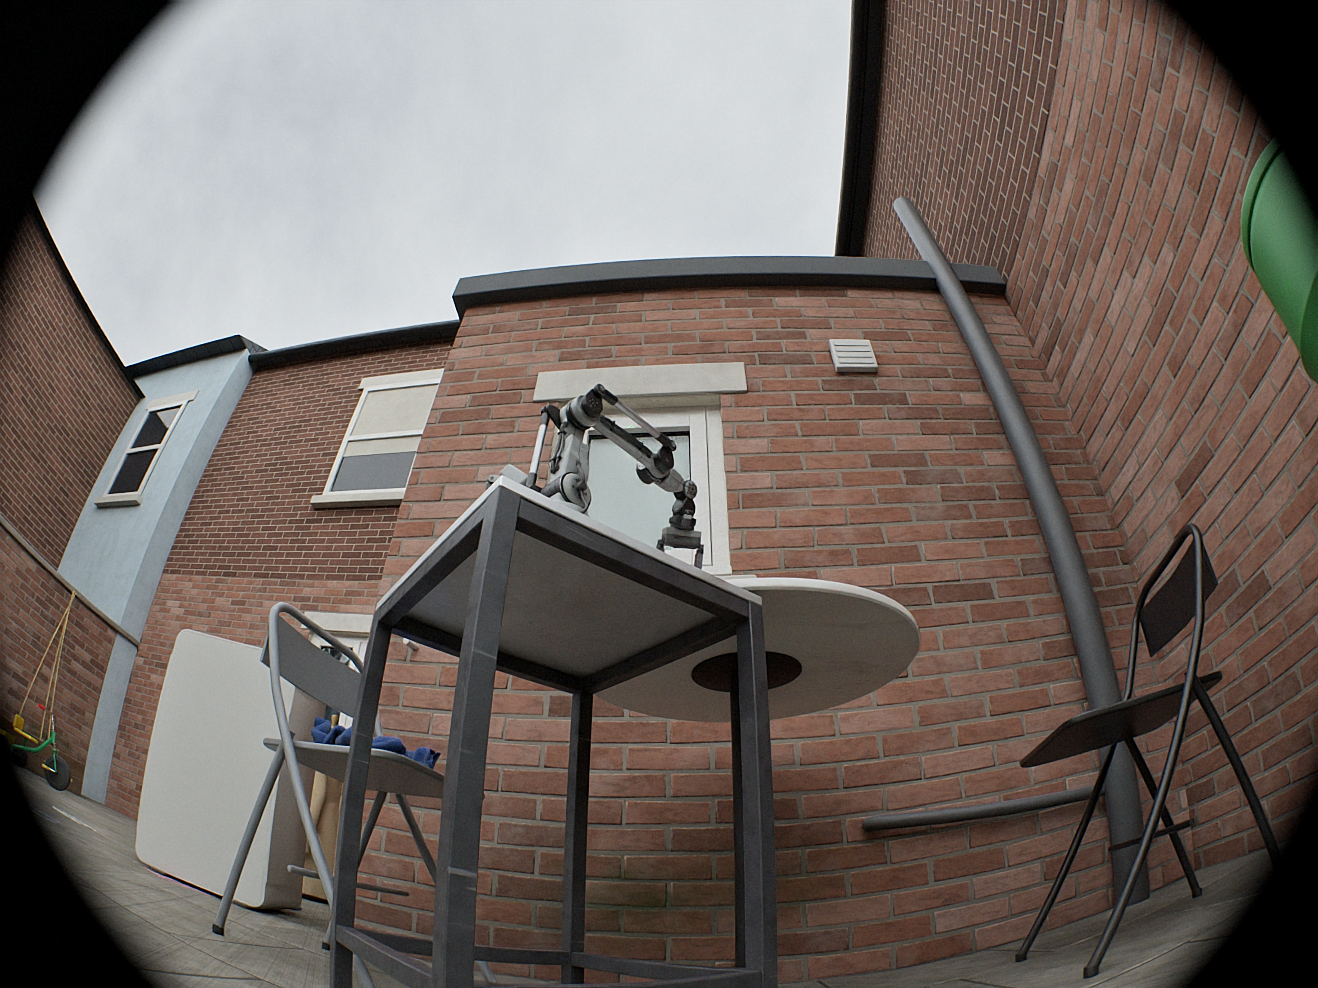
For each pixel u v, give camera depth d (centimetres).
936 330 253.9
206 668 164.8
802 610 103.5
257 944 81.7
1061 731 87.8
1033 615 174.7
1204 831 115.9
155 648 459.1
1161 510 161.4
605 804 152.9
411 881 139.6
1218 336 123.7
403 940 71.7
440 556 80.2
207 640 170.2
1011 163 232.2
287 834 155.5
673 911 135.0
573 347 257.6
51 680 314.3
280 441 606.0
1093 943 79.5
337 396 638.7
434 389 625.9
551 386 242.7
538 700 171.3
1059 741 93.7
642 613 97.0
